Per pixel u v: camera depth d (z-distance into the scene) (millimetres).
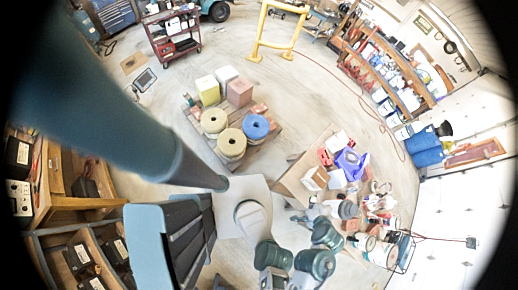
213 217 525
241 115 1419
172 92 1500
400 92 1835
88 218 572
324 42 3035
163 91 1481
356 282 999
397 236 1074
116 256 502
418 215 1462
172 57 1519
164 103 1424
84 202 418
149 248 127
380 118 2198
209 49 1935
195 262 202
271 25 2777
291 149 1524
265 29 2591
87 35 1055
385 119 2307
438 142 1372
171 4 1580
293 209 1003
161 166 76
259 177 623
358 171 594
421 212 1436
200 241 290
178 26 1182
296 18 3569
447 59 1615
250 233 457
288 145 1535
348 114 1976
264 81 1830
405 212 1554
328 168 701
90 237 365
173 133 97
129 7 1500
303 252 240
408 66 1359
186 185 142
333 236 236
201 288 797
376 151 1849
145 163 59
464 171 846
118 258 505
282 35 2601
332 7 4128
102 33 1555
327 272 167
